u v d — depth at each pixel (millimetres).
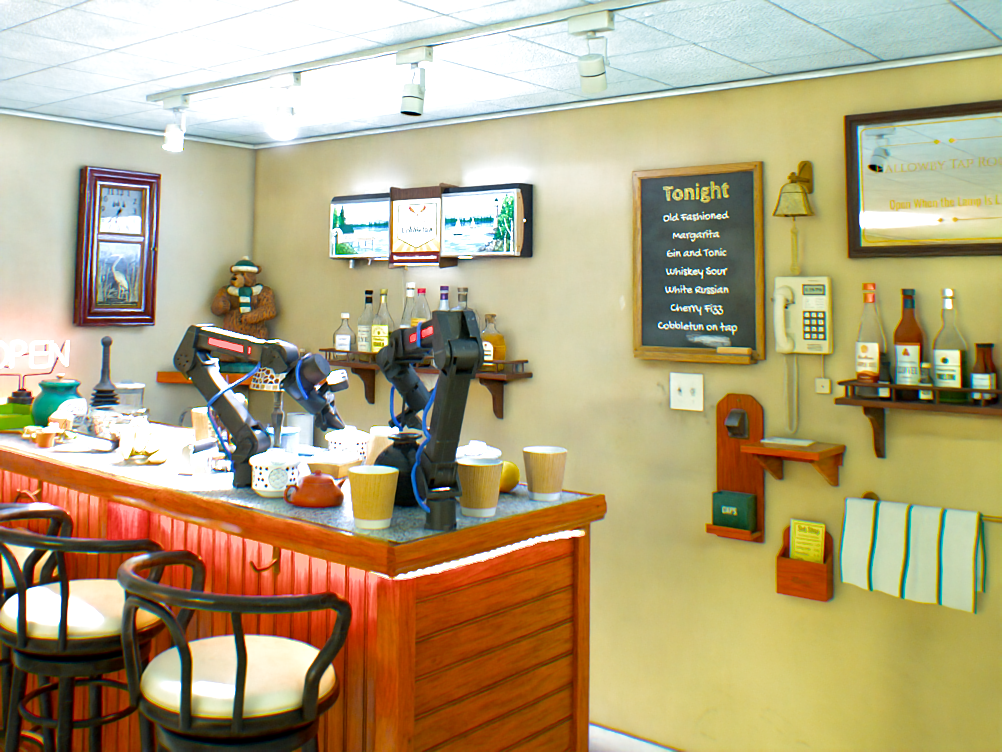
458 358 2015
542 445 3643
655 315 3388
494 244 3748
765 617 3051
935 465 2781
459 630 2091
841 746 2862
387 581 1972
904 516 2746
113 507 2664
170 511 2357
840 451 2912
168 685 1858
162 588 1805
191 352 2528
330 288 4437
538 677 2275
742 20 2560
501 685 2178
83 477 2617
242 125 4301
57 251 4082
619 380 3464
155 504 2399
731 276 3225
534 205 3766
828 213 3050
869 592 2860
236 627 1778
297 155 4661
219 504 2245
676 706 3208
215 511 2248
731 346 3202
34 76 3345
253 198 4837
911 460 2824
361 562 1944
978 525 2621
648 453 3365
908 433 2837
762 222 3172
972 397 2737
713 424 3226
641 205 3462
